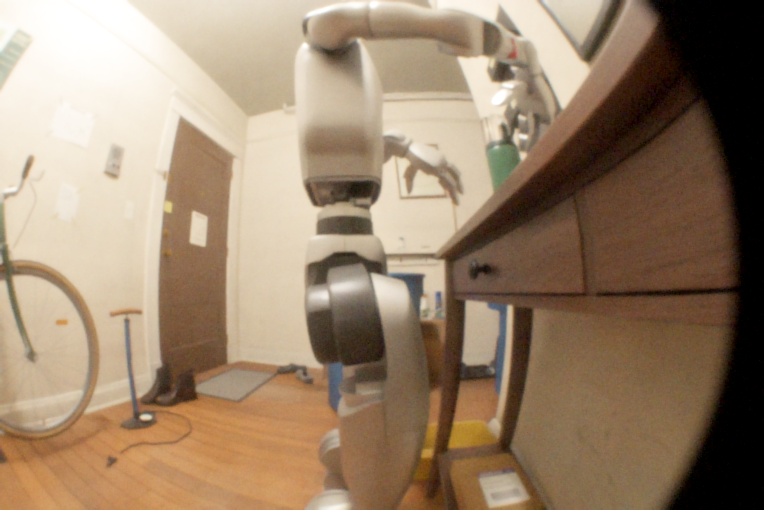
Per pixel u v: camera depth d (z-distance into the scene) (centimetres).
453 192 53.9
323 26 29.4
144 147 157.1
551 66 35.2
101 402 116.1
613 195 9.3
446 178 52.8
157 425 112.4
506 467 42.1
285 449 104.6
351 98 34.3
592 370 33.8
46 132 84.7
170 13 128.1
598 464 20.8
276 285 268.6
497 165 40.1
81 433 82.9
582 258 14.1
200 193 223.4
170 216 188.0
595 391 30.9
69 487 46.3
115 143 132.8
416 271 230.6
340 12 26.6
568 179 14.9
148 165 162.9
